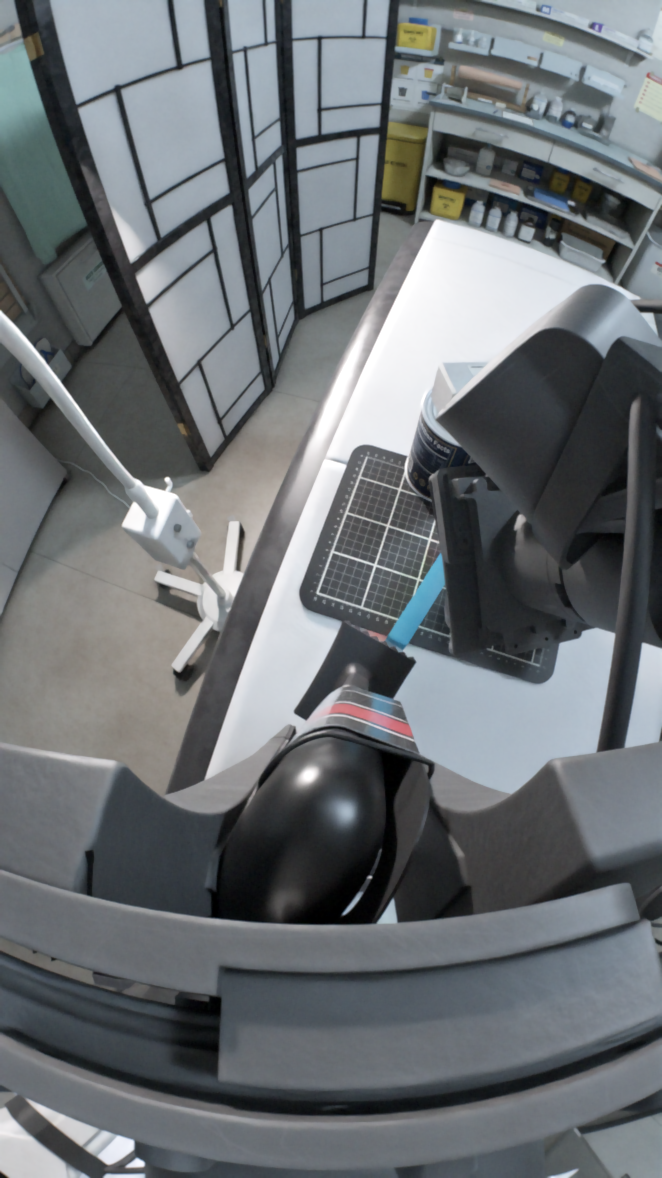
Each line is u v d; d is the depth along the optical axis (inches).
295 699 17.81
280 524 20.17
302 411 61.53
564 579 6.23
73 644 51.78
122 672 51.15
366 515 19.85
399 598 18.90
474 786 3.07
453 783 3.19
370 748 2.80
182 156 22.31
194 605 53.66
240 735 17.40
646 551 2.79
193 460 59.03
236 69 18.03
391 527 19.73
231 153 25.68
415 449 18.10
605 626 5.83
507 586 8.45
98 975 12.74
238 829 2.07
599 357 3.14
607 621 5.60
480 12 26.02
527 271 26.03
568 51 29.05
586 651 18.63
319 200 46.43
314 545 19.58
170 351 38.32
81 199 18.76
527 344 3.59
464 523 8.90
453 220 73.64
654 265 63.49
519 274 25.81
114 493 57.52
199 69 15.32
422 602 15.71
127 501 57.21
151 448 59.53
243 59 17.68
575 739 17.59
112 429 60.48
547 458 4.26
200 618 53.26
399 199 75.40
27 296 46.78
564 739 17.59
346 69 26.46
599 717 17.85
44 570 54.28
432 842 2.60
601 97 37.41
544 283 25.72
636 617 2.83
